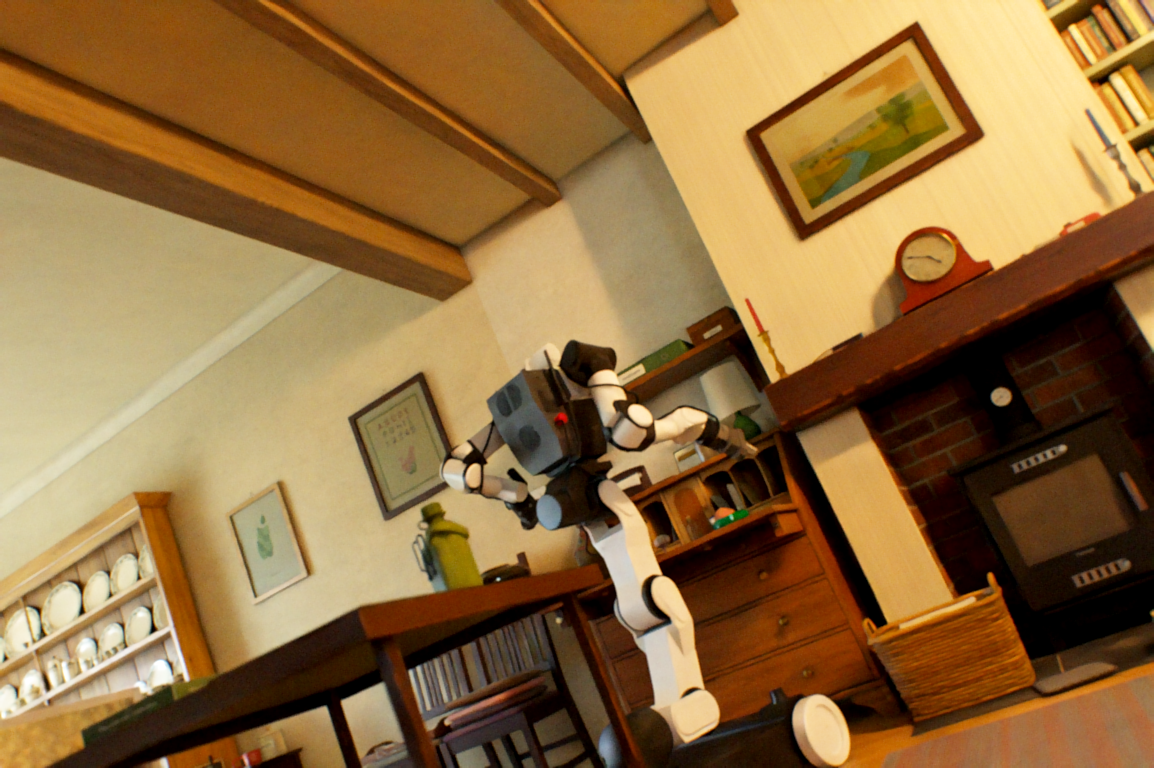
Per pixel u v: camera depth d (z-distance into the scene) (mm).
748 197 3286
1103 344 3078
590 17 3162
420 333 4477
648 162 3927
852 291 3104
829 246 3145
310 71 2888
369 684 2163
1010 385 3031
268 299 4882
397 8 2778
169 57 2618
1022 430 2989
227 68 2742
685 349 3565
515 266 4230
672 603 2647
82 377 4911
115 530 5198
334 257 3629
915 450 3350
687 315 3822
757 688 3117
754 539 3137
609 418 2547
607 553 2756
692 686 2617
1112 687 2149
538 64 3295
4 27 2322
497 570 1841
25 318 4199
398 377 4533
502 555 4216
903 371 2863
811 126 3175
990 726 2249
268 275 4665
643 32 3355
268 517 4907
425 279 4114
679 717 2465
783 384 3028
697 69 3393
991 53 2920
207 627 5116
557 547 4082
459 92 3272
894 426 3387
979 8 2941
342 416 4697
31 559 5898
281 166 3279
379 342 4597
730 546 3176
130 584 5316
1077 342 3115
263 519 4924
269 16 2499
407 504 4454
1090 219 2681
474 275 4336
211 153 2968
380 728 4520
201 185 2898
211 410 5154
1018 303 2704
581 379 2666
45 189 3462
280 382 4910
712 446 2746
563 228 4115
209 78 2752
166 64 2638
